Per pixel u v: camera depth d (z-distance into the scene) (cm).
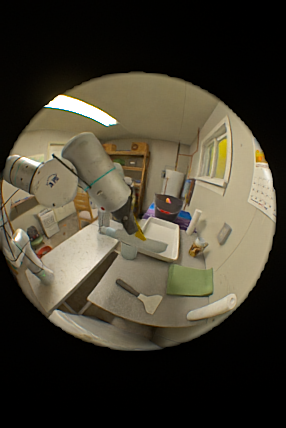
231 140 24.3
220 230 40.0
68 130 112.8
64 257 55.1
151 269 44.9
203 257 51.9
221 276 25.0
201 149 93.3
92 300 23.8
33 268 20.2
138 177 271.0
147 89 30.2
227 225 34.0
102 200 18.9
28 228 86.4
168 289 31.8
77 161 13.8
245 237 19.1
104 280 35.2
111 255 145.9
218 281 25.0
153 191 272.4
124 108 73.4
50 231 137.6
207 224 65.1
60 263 48.6
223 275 23.9
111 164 18.1
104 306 22.7
